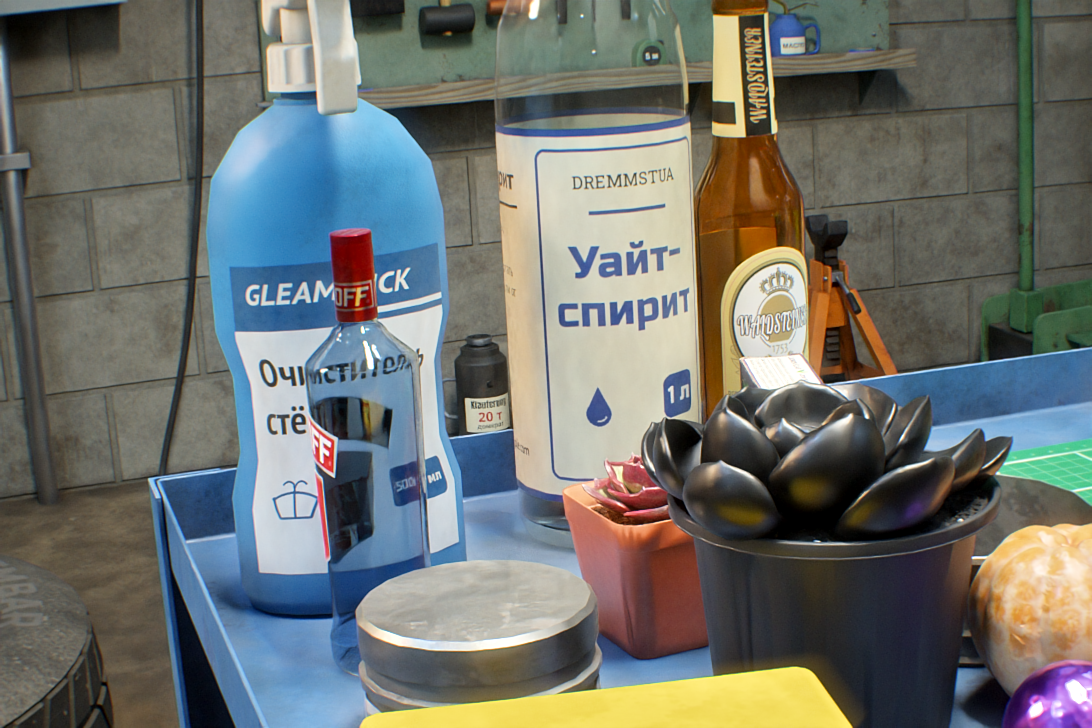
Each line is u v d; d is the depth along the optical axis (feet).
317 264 2.235
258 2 11.880
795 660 1.831
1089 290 14.127
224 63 12.042
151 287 12.256
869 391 1.994
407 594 1.989
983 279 14.327
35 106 11.703
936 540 1.770
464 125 12.680
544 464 2.530
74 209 11.949
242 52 12.063
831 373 13.702
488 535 2.644
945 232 14.103
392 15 12.188
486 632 1.873
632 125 2.384
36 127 11.738
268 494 2.319
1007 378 3.070
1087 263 14.598
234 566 2.569
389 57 12.252
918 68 13.695
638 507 2.164
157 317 12.306
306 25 2.216
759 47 2.553
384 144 2.237
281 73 2.222
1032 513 2.338
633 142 2.390
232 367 2.304
